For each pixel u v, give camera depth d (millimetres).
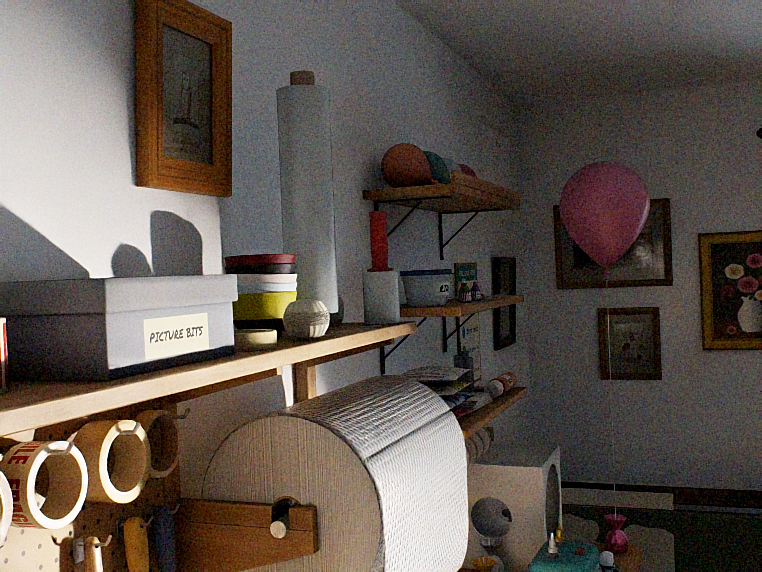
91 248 1168
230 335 1101
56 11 1119
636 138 3771
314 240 1497
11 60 1043
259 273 1327
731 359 3659
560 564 2114
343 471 1203
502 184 3562
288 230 1508
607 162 2510
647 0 2444
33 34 1079
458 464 1558
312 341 1277
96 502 1066
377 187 2198
